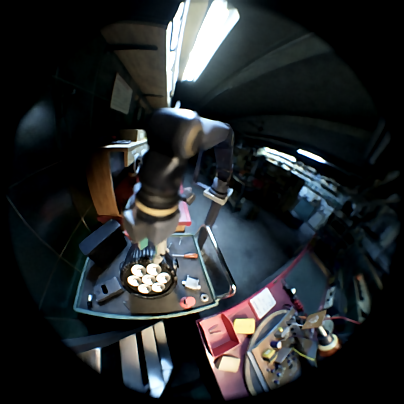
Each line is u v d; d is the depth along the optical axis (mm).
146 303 233
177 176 108
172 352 263
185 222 603
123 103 390
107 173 321
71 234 185
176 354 254
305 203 3466
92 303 127
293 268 477
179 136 73
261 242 1756
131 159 376
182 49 346
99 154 264
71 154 166
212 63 902
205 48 325
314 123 1116
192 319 581
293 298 273
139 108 697
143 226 109
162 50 142
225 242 1591
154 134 75
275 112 1931
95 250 220
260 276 1126
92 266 236
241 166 2830
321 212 2691
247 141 7443
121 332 118
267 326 175
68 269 126
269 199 3698
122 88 293
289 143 3398
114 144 305
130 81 326
